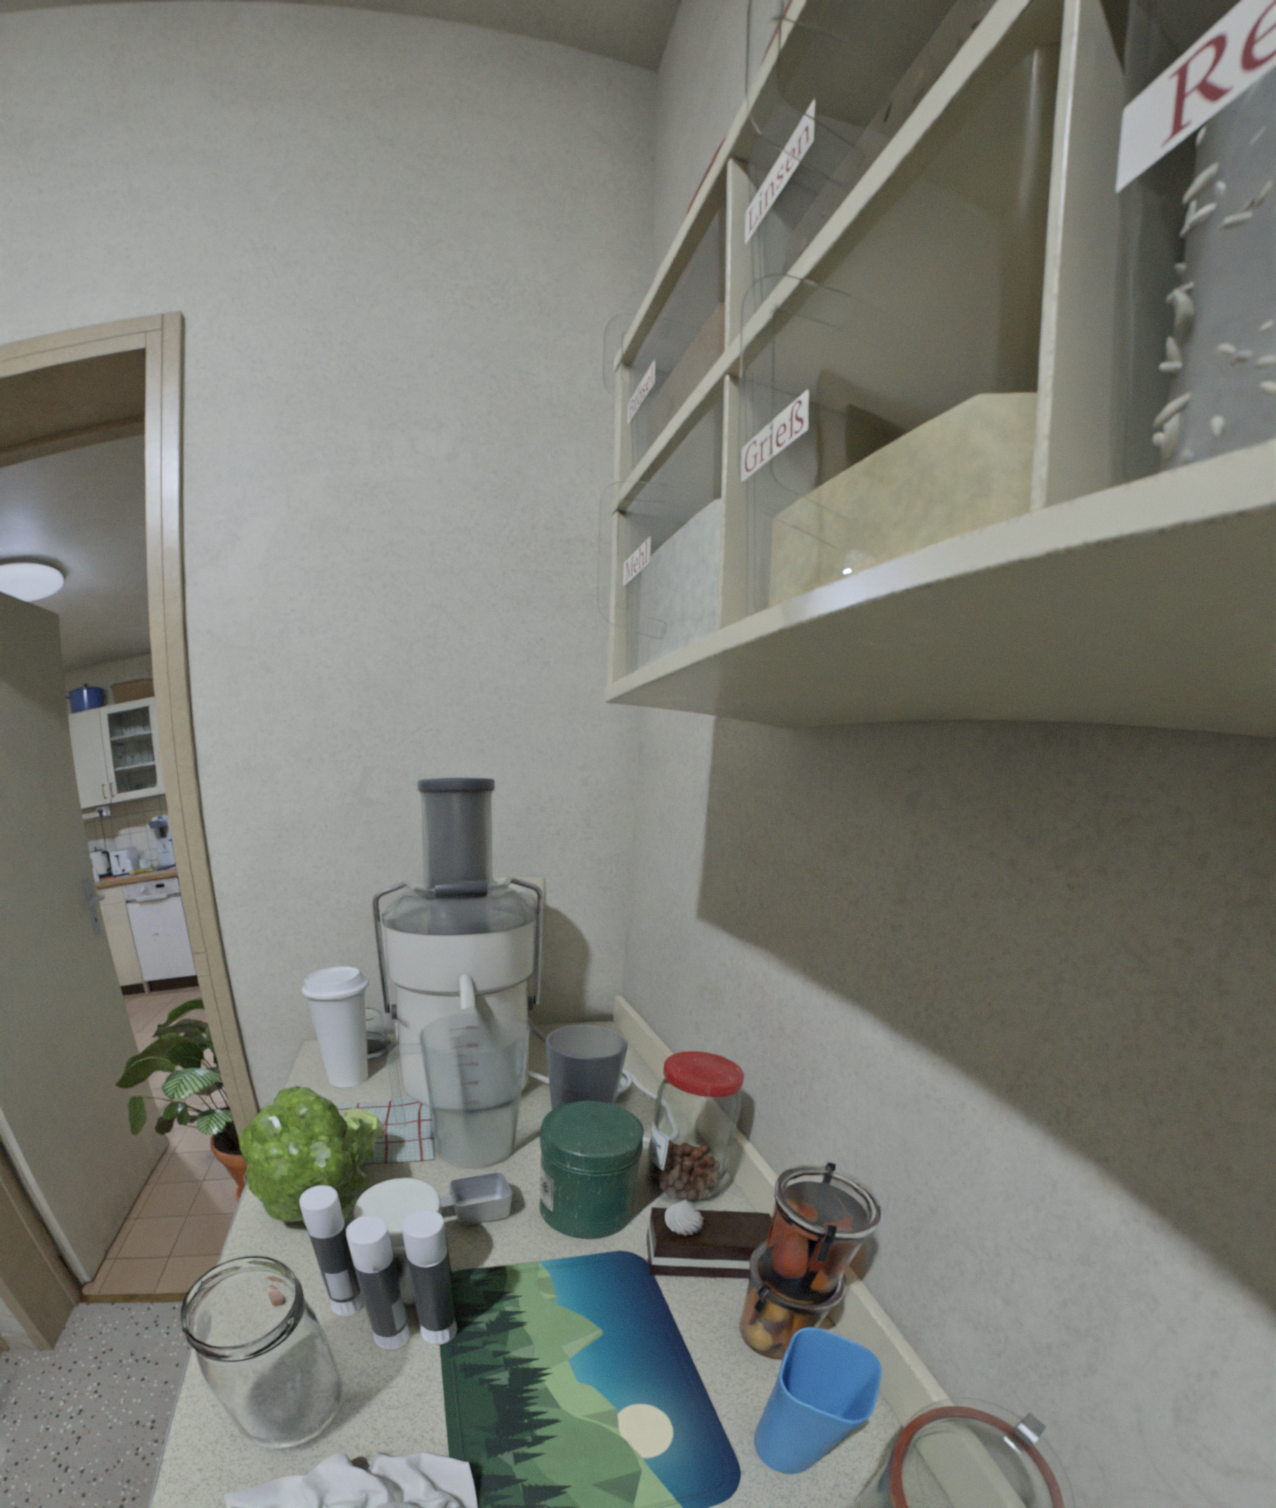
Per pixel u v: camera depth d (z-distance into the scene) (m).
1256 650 0.073
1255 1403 0.139
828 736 0.407
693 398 0.190
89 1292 1.433
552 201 0.320
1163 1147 0.197
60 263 0.249
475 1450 0.364
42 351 0.308
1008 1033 0.291
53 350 0.312
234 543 0.550
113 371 0.370
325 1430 0.370
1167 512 0.051
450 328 0.425
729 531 0.210
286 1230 0.552
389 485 0.550
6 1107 1.155
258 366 0.410
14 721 1.048
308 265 0.335
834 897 0.443
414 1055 0.725
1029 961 0.269
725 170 0.098
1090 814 0.211
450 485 0.565
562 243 0.360
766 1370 0.422
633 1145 0.522
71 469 0.943
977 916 0.302
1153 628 0.089
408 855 0.850
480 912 0.680
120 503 1.208
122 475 1.058
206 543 0.540
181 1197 1.851
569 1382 0.415
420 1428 0.378
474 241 0.348
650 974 0.891
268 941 0.872
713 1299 0.490
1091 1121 0.238
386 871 0.856
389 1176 0.637
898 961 0.380
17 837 1.150
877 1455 0.347
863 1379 0.324
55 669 1.168
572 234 0.353
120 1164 1.726
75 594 1.794
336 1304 0.459
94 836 3.555
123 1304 1.414
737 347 0.145
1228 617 0.068
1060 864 0.237
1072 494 0.073
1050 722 0.218
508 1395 0.404
